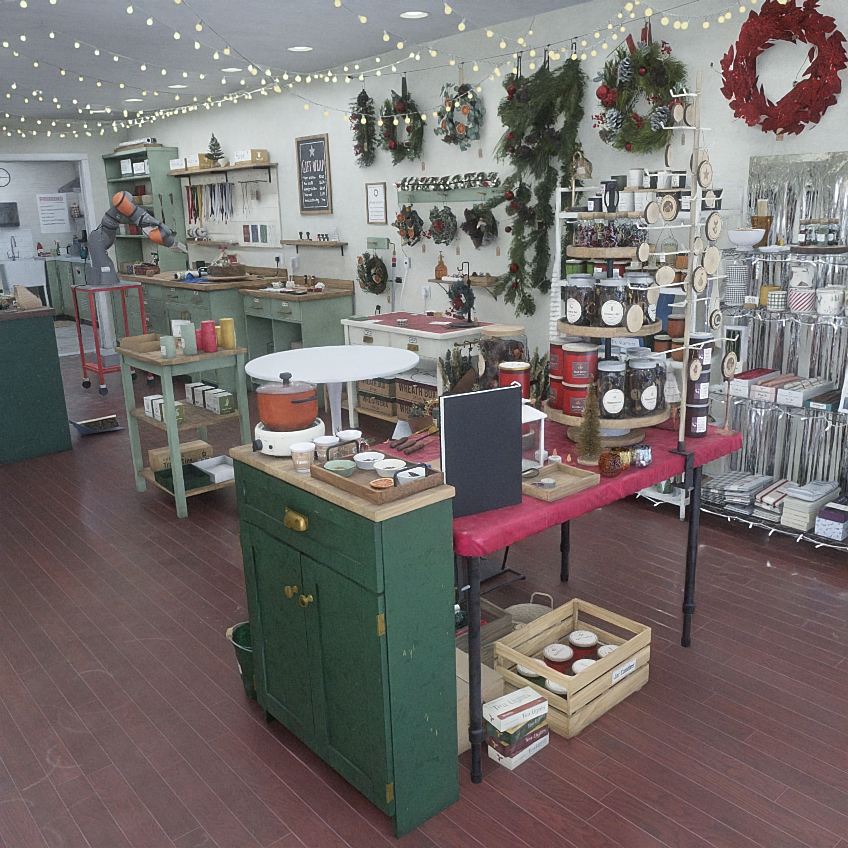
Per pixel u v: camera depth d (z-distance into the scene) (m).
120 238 8.888
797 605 3.001
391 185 5.575
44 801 2.125
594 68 4.157
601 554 3.493
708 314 3.479
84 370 7.071
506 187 4.597
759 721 2.352
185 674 2.699
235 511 4.131
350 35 4.753
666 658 2.694
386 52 5.345
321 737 2.127
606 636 2.631
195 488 4.128
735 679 2.562
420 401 5.002
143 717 2.474
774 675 2.573
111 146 8.715
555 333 2.733
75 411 6.313
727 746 2.252
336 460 1.973
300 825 2.021
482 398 1.939
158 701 2.554
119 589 3.321
